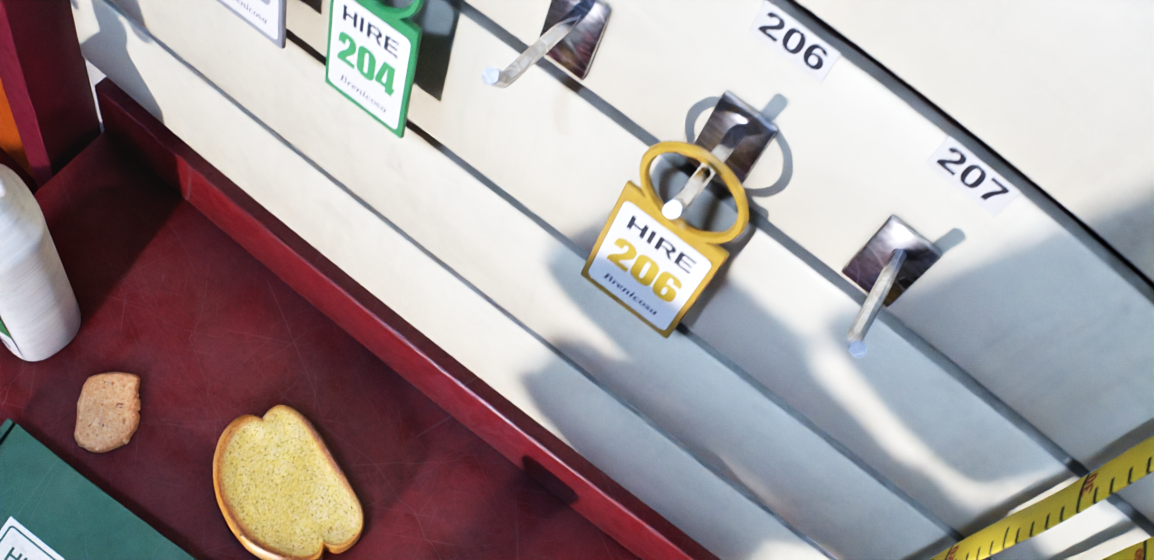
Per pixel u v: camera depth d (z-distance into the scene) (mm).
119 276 747
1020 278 353
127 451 692
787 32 339
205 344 743
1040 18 279
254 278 776
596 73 408
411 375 758
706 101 384
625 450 627
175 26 585
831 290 418
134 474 686
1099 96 285
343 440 739
